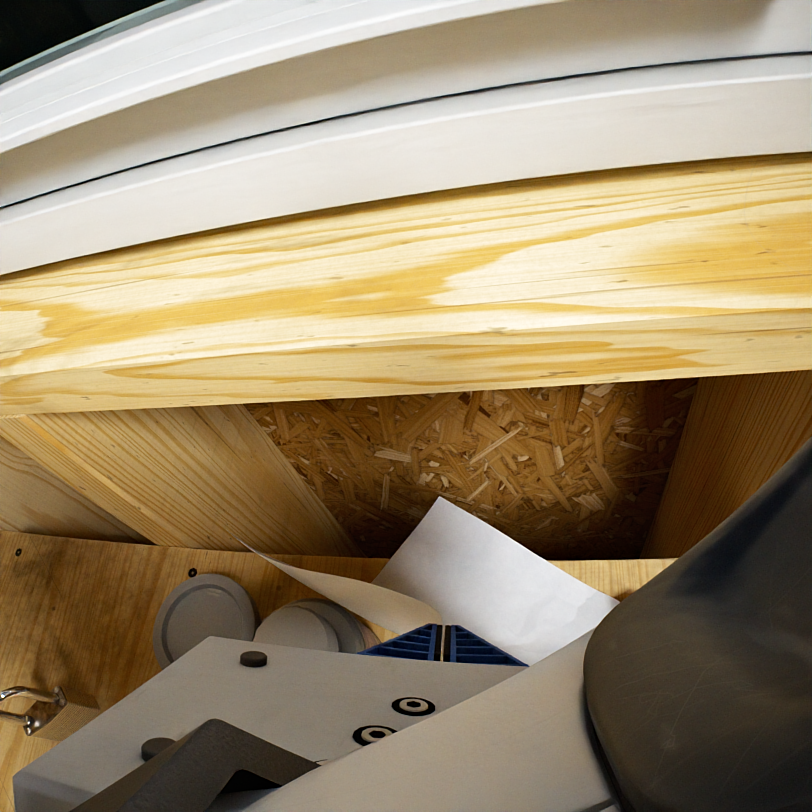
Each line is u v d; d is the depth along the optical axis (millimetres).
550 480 572
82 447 345
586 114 174
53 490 660
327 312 213
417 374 214
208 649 134
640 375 193
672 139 174
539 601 340
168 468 425
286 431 570
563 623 327
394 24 148
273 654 133
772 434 257
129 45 189
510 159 194
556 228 199
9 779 382
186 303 244
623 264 181
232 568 426
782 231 166
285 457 611
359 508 703
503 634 329
